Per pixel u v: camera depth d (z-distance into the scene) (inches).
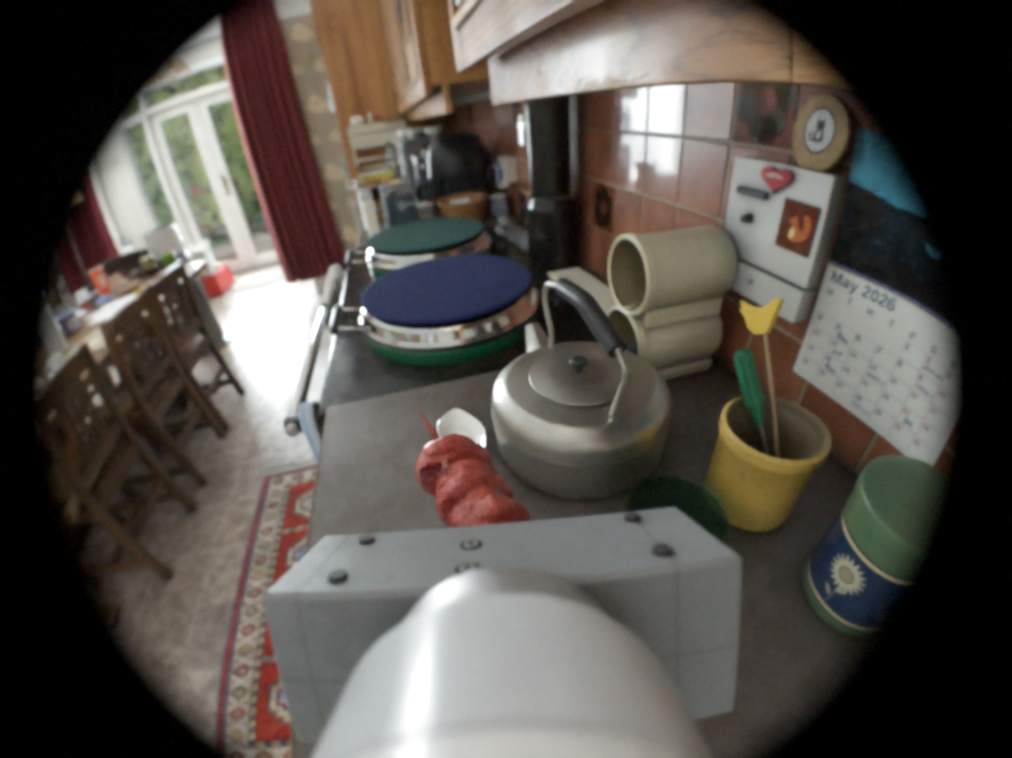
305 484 68.94
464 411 23.32
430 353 29.12
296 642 4.23
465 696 2.11
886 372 14.98
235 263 182.47
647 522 5.47
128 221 156.32
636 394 17.75
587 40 11.56
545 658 2.41
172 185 156.70
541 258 42.43
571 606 3.11
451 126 105.44
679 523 5.31
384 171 87.08
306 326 123.78
